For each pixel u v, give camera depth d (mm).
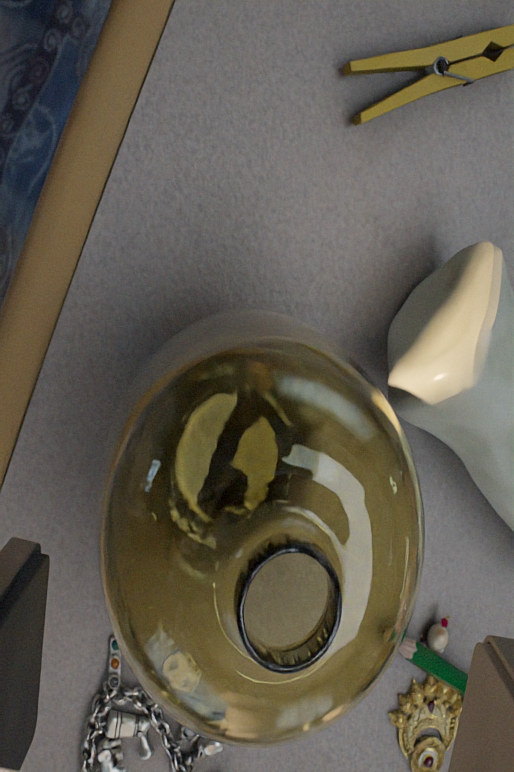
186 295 278
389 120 281
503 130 290
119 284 273
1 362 271
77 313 272
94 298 272
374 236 287
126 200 269
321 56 274
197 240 275
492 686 125
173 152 269
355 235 285
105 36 264
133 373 278
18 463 275
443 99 284
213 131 271
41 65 502
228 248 278
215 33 266
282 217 280
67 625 287
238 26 267
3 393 272
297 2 269
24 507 278
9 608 109
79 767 296
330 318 288
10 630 109
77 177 266
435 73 272
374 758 319
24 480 277
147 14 262
